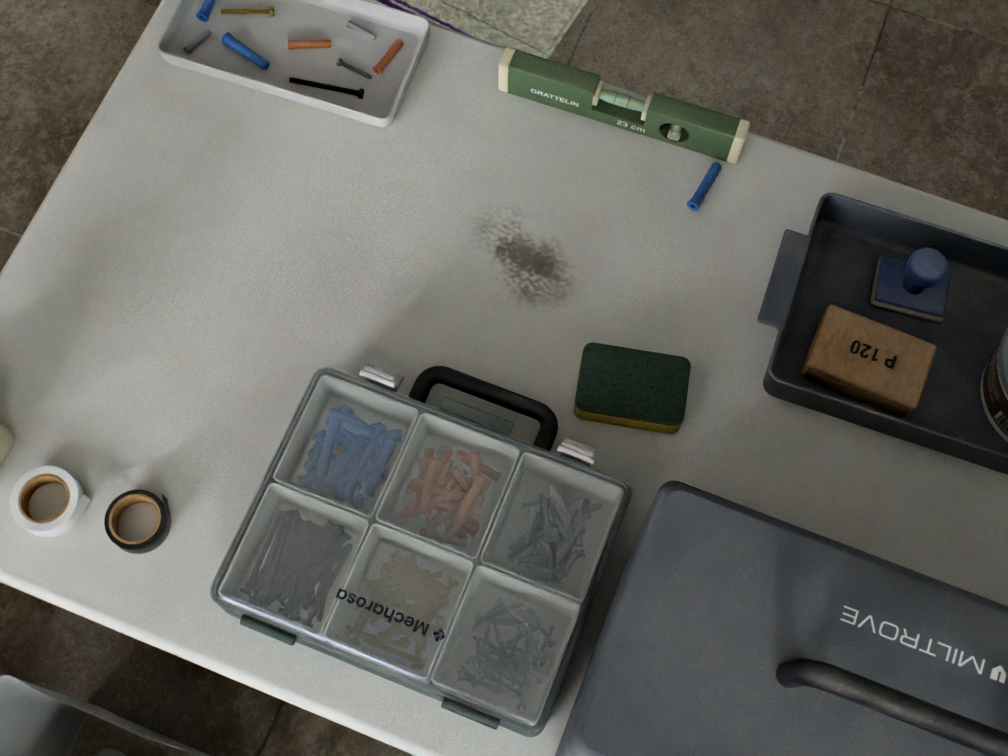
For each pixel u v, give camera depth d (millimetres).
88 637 1705
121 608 1002
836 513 1036
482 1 2065
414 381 1072
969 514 1037
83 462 1044
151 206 1127
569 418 1062
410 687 964
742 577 830
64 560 1015
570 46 2042
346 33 1188
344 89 1159
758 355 1084
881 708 762
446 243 1117
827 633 818
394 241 1117
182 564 1015
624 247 1118
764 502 1039
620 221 1127
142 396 1064
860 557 836
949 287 1104
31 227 1118
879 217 1092
